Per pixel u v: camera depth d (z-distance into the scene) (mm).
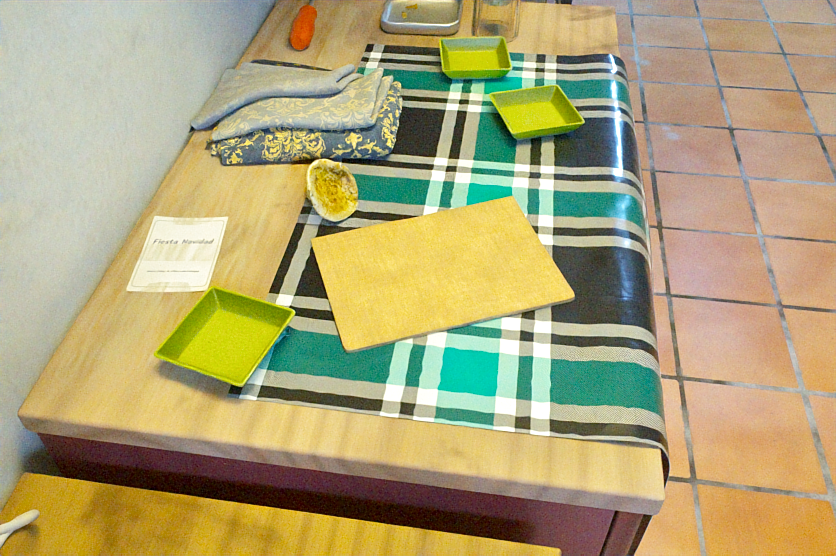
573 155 821
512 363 614
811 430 1558
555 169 802
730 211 2071
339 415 582
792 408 1597
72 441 622
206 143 840
